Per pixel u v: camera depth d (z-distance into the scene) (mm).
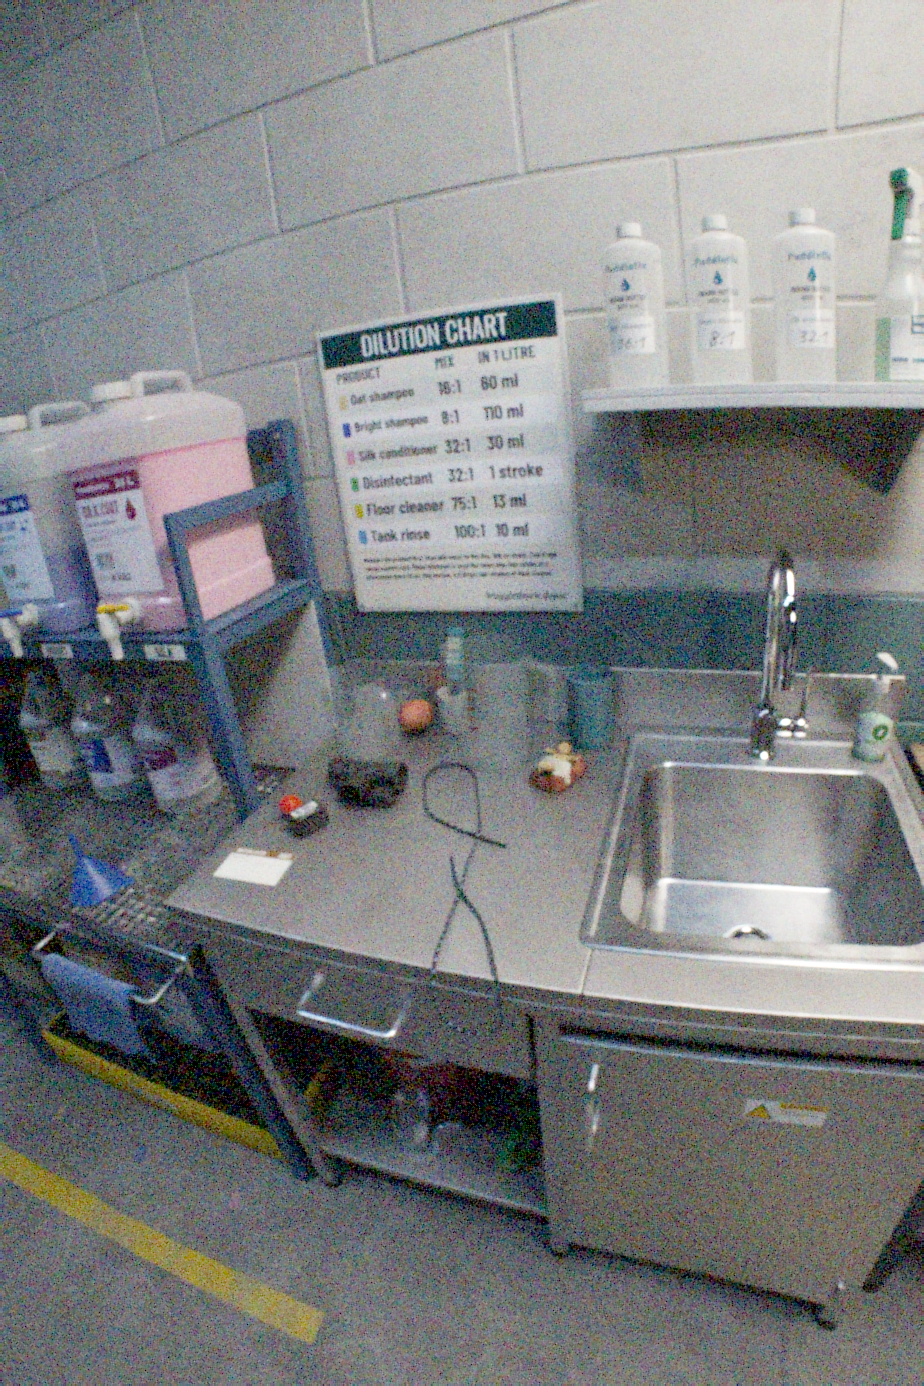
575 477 1024
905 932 706
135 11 902
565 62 765
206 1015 977
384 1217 1122
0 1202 1158
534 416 1002
